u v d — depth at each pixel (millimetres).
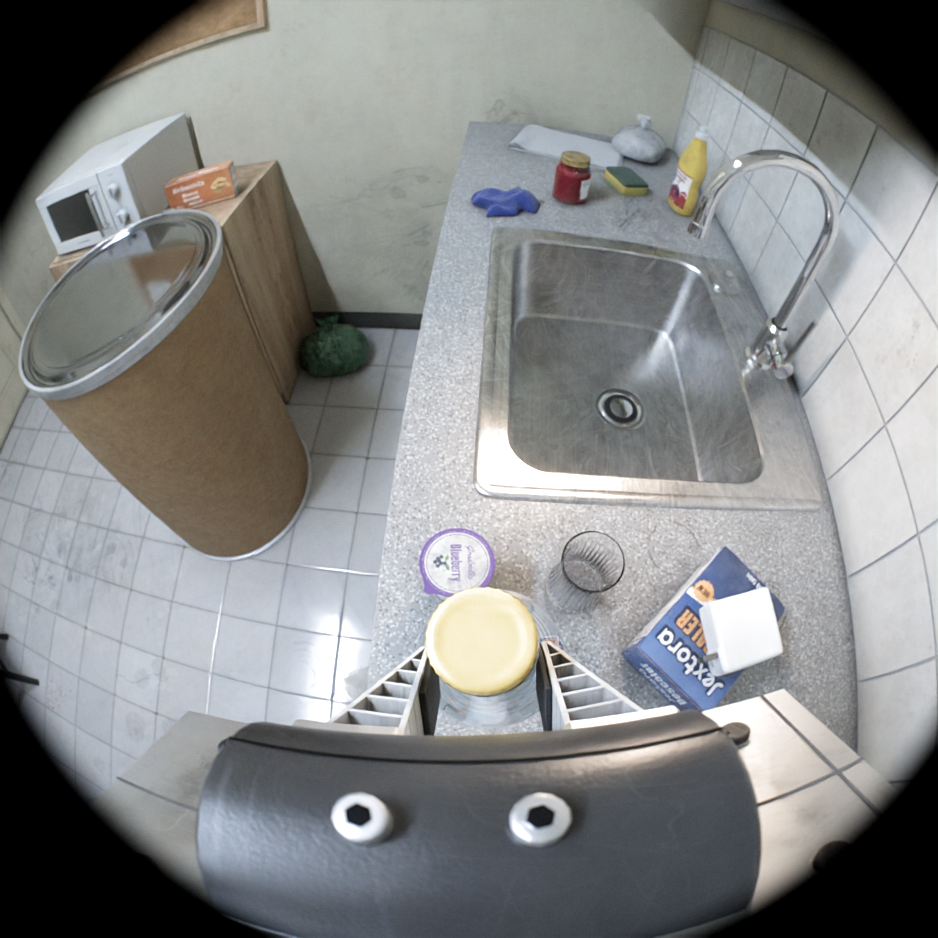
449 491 553
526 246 815
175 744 64
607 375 879
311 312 1829
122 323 694
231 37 811
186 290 755
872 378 481
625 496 557
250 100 1026
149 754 58
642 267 838
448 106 1113
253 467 1162
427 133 1193
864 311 489
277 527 1400
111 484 1476
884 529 442
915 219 347
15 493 1388
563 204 895
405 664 141
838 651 455
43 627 1126
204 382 875
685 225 900
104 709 1035
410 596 488
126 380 698
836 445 563
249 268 1235
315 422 1671
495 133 1095
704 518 550
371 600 1363
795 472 589
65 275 799
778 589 503
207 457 991
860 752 368
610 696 115
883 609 416
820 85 450
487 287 736
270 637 1272
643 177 1010
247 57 889
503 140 1069
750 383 668
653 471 779
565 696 116
